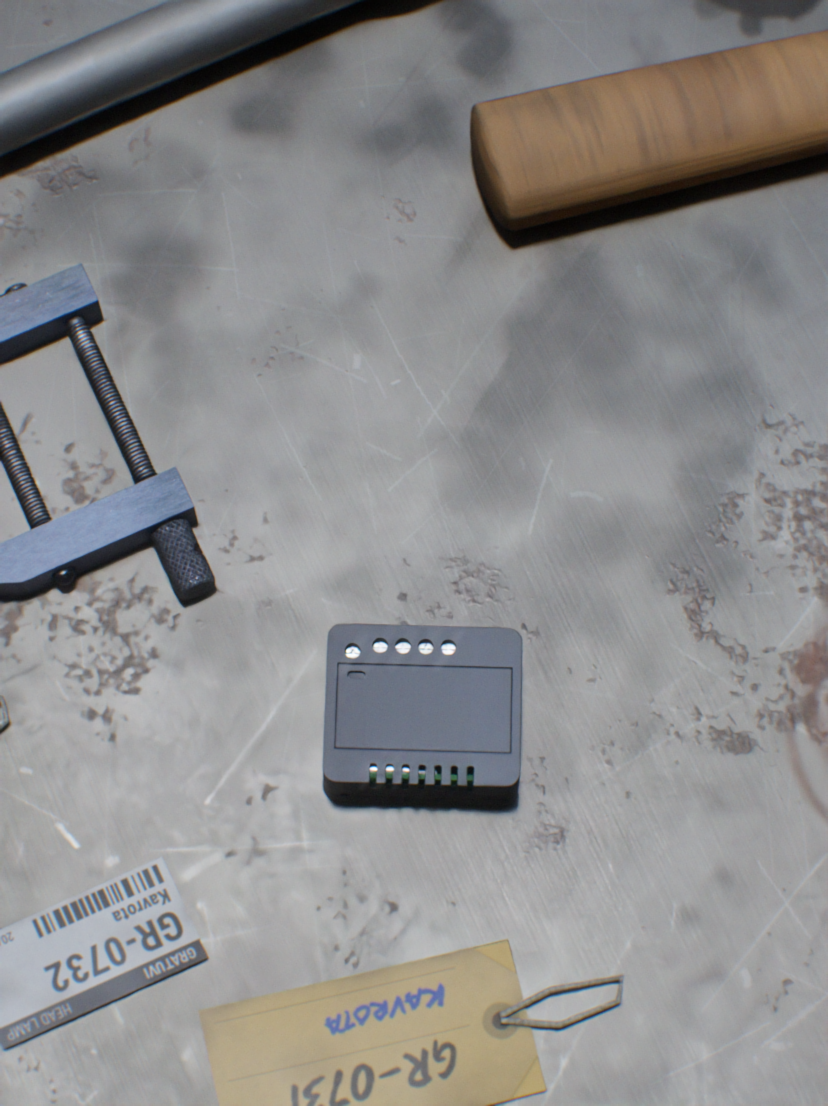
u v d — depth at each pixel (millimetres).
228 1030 508
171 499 537
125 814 525
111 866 521
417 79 585
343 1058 507
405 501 549
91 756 529
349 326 563
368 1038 508
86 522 535
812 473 552
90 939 514
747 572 544
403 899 520
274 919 518
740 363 561
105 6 591
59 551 533
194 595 538
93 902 516
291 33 589
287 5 571
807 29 591
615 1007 512
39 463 551
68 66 561
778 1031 511
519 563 544
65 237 570
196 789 527
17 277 567
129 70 565
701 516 548
